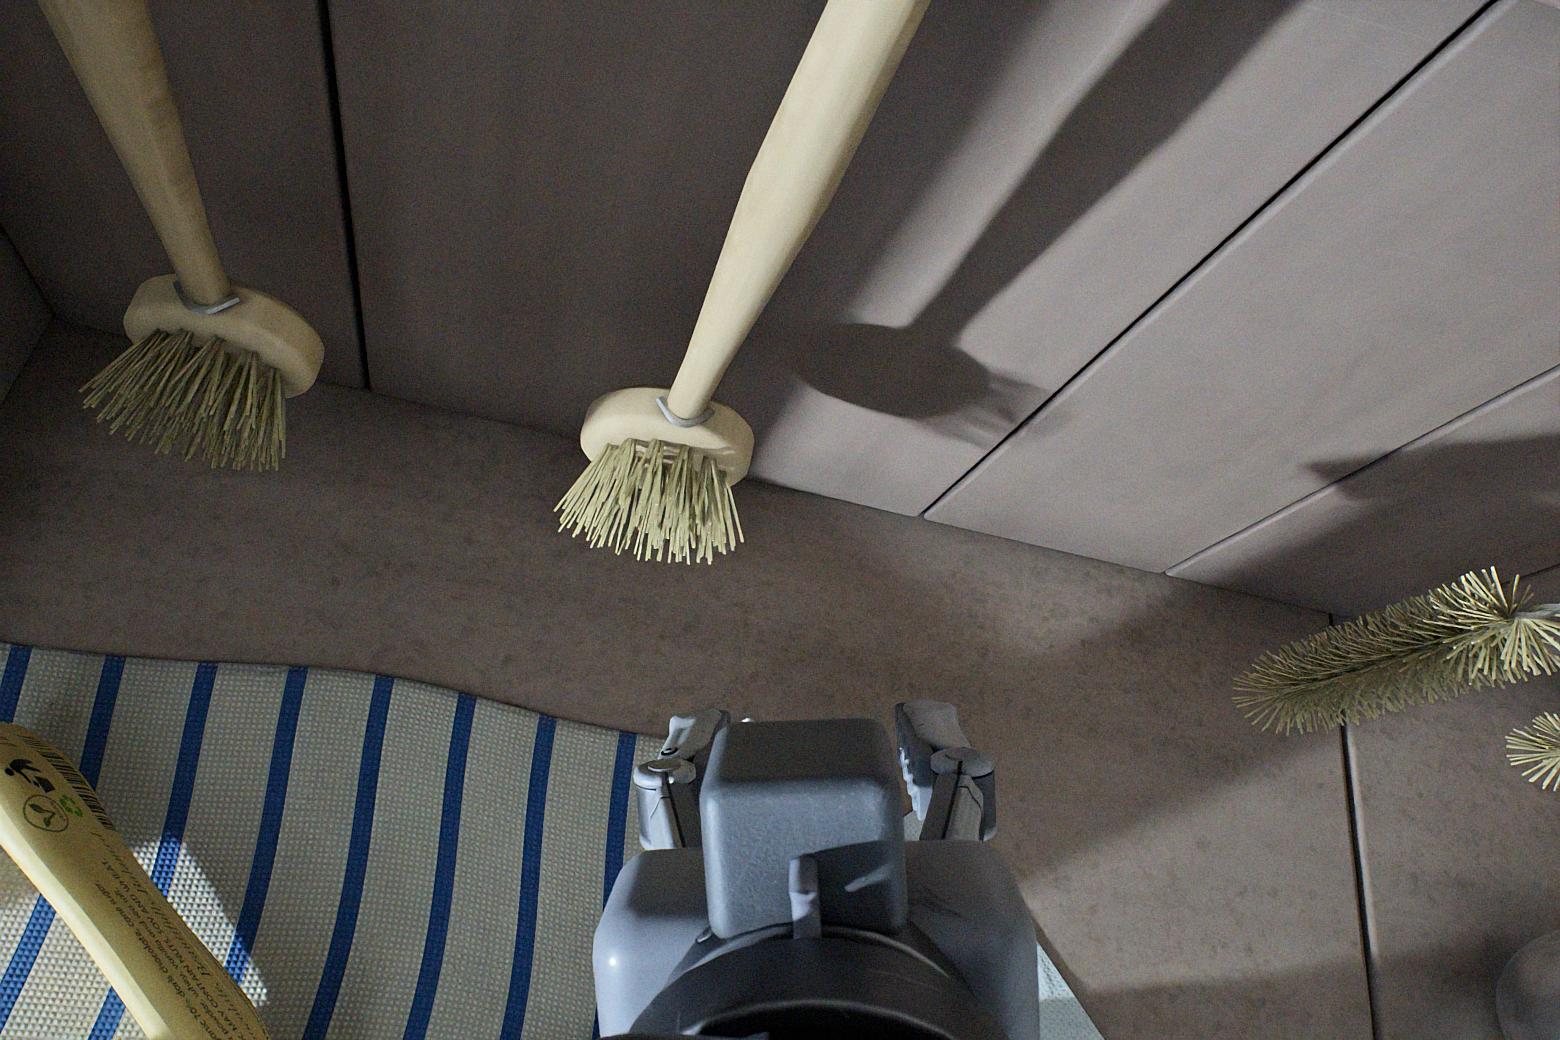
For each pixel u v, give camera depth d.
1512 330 0.288
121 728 0.340
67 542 0.361
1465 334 0.292
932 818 0.177
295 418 0.400
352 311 0.360
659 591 0.407
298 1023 0.318
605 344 0.356
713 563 0.417
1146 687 0.441
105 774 0.333
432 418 0.414
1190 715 0.441
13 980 0.305
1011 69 0.232
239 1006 0.285
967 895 0.132
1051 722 0.424
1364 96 0.226
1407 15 0.208
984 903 0.130
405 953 0.333
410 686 0.367
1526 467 0.348
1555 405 0.316
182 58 0.262
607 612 0.398
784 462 0.417
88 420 0.381
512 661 0.381
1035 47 0.226
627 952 0.130
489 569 0.394
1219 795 0.428
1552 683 0.497
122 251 0.344
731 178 0.276
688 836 0.176
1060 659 0.437
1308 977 0.404
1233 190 0.255
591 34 0.239
